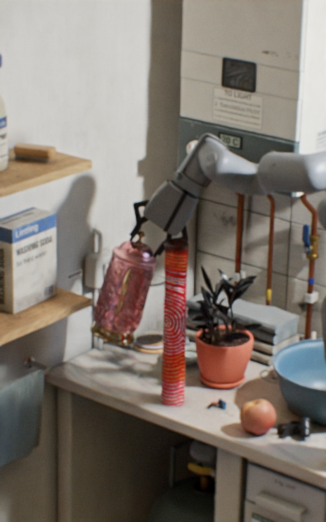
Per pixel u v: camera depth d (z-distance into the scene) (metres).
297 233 3.759
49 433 3.665
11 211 3.360
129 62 3.575
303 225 3.662
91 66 3.465
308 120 3.436
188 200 3.359
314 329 3.806
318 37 3.386
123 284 3.329
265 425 3.255
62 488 3.724
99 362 3.640
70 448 3.668
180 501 3.751
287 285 3.824
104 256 3.611
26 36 3.264
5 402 3.373
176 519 3.719
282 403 3.443
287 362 3.467
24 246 3.222
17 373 3.511
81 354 3.683
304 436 3.263
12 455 3.436
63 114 3.425
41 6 3.280
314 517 3.223
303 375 3.507
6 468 3.562
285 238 3.788
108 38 3.491
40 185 3.419
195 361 3.618
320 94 3.452
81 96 3.462
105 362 3.640
